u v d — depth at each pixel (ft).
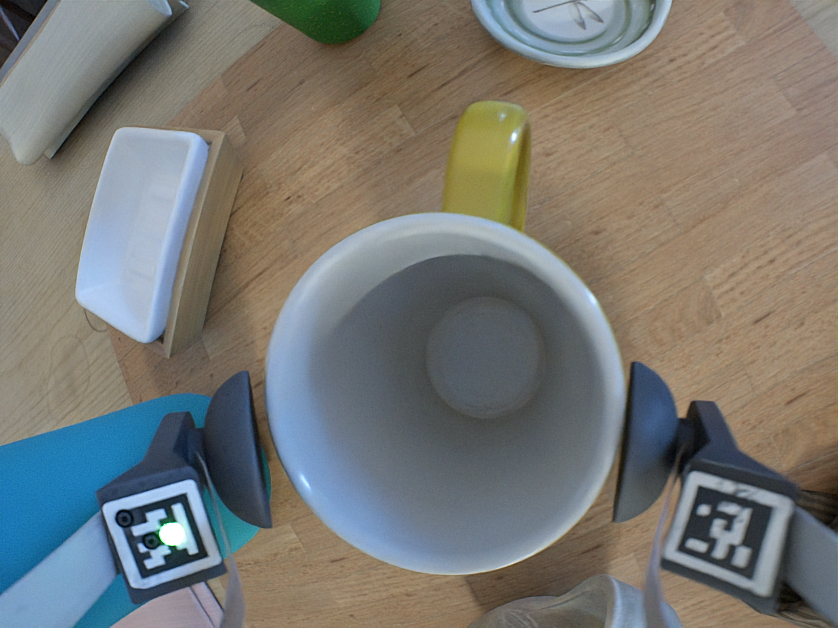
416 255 0.409
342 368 0.468
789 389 0.507
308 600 0.770
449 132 0.659
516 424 0.578
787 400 0.508
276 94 0.756
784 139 0.496
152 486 0.212
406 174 0.683
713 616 0.540
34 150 0.935
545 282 0.353
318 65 0.728
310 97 0.733
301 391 0.393
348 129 0.711
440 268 0.488
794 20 0.487
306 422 0.393
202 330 0.818
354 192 0.710
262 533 0.794
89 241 0.719
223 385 0.317
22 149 0.927
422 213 0.314
